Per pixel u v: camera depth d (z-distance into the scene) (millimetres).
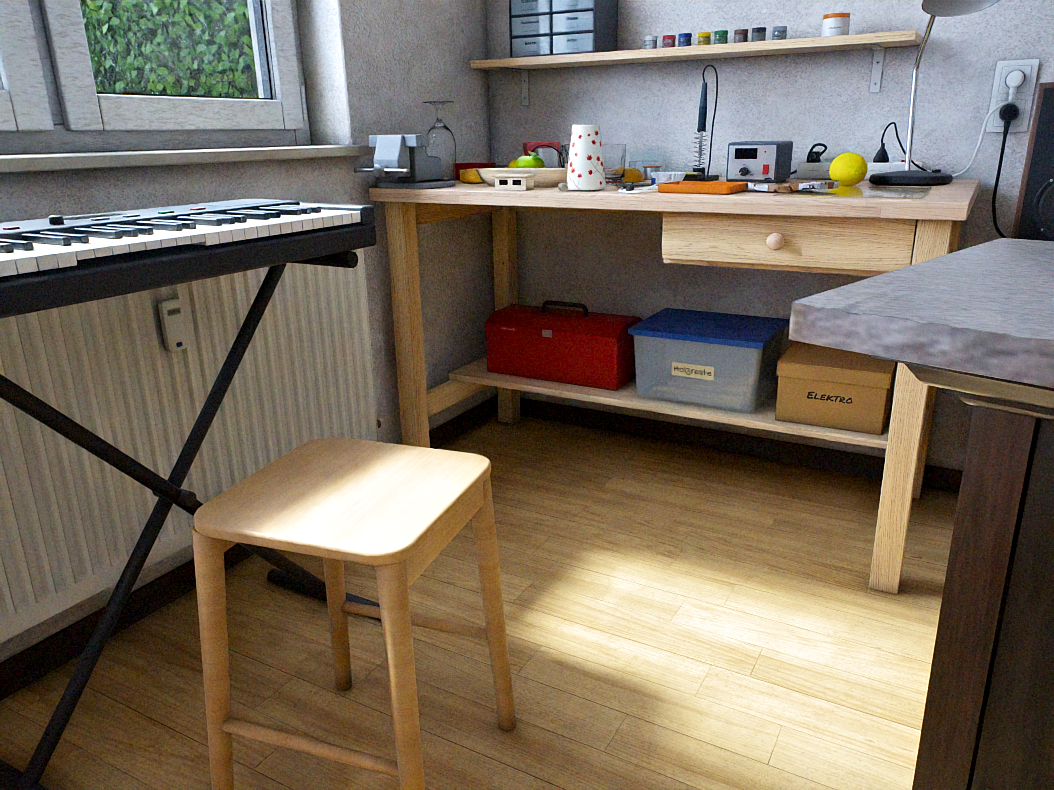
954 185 1732
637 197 1667
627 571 1772
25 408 1077
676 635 1547
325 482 1092
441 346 2441
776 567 1779
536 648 1515
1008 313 533
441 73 2255
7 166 1266
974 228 1943
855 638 1532
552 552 1856
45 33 1455
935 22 1867
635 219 2356
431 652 1509
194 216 1261
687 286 2336
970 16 1832
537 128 2428
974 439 608
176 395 1533
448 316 2451
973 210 1934
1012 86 1801
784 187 1623
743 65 2094
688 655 1489
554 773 1224
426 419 2231
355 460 1163
